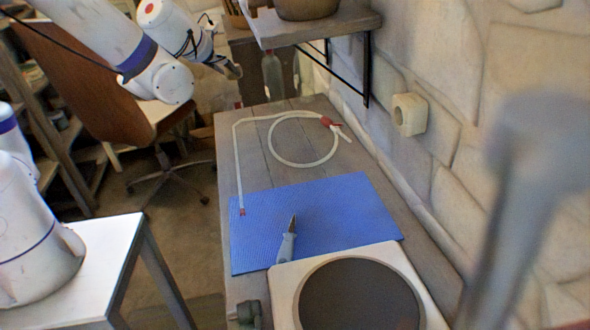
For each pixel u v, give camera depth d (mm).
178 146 2685
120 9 2119
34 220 718
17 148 808
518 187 83
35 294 737
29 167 804
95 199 2347
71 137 2249
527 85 428
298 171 986
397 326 520
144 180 2574
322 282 596
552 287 462
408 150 783
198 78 2824
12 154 784
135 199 2399
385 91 831
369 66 877
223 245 791
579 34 364
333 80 1257
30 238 713
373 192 869
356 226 783
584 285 422
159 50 769
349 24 743
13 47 2423
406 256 644
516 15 433
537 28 408
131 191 2423
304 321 543
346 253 653
